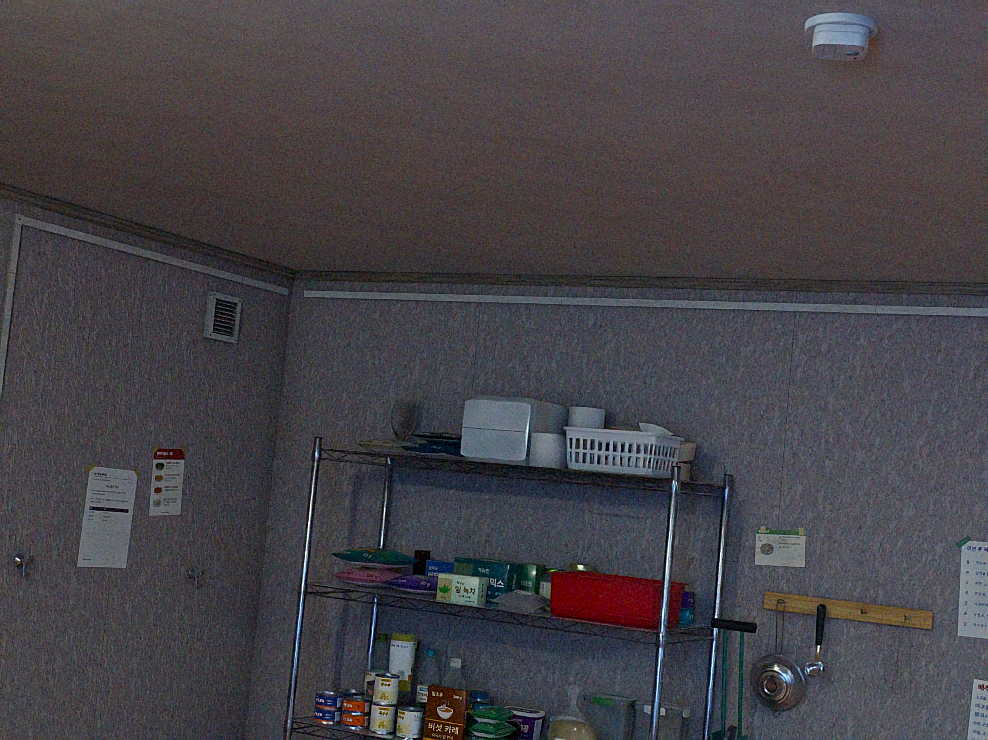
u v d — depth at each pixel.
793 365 4.396
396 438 5.003
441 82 2.602
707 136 2.803
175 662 4.812
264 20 2.339
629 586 4.118
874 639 4.199
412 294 5.023
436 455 4.525
